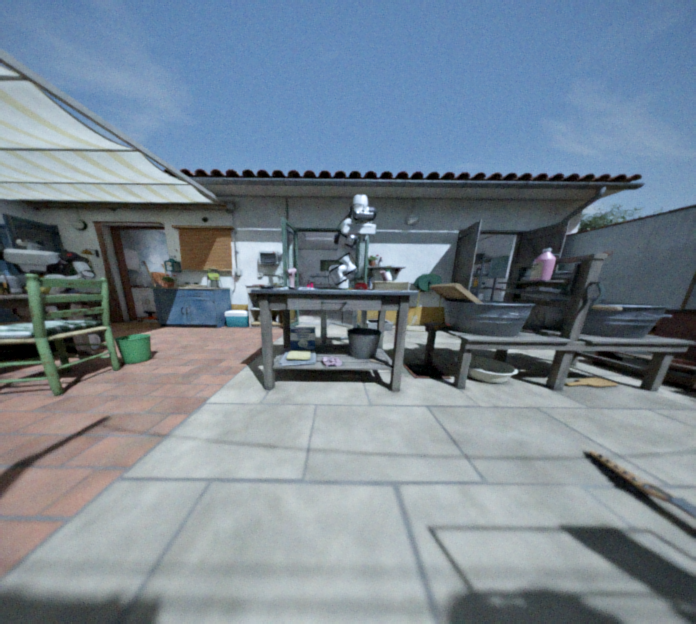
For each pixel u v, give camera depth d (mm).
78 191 2310
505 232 2960
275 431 799
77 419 855
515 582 392
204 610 353
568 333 1097
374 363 1175
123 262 3190
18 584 381
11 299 1171
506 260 3663
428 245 2974
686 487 592
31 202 2756
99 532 464
